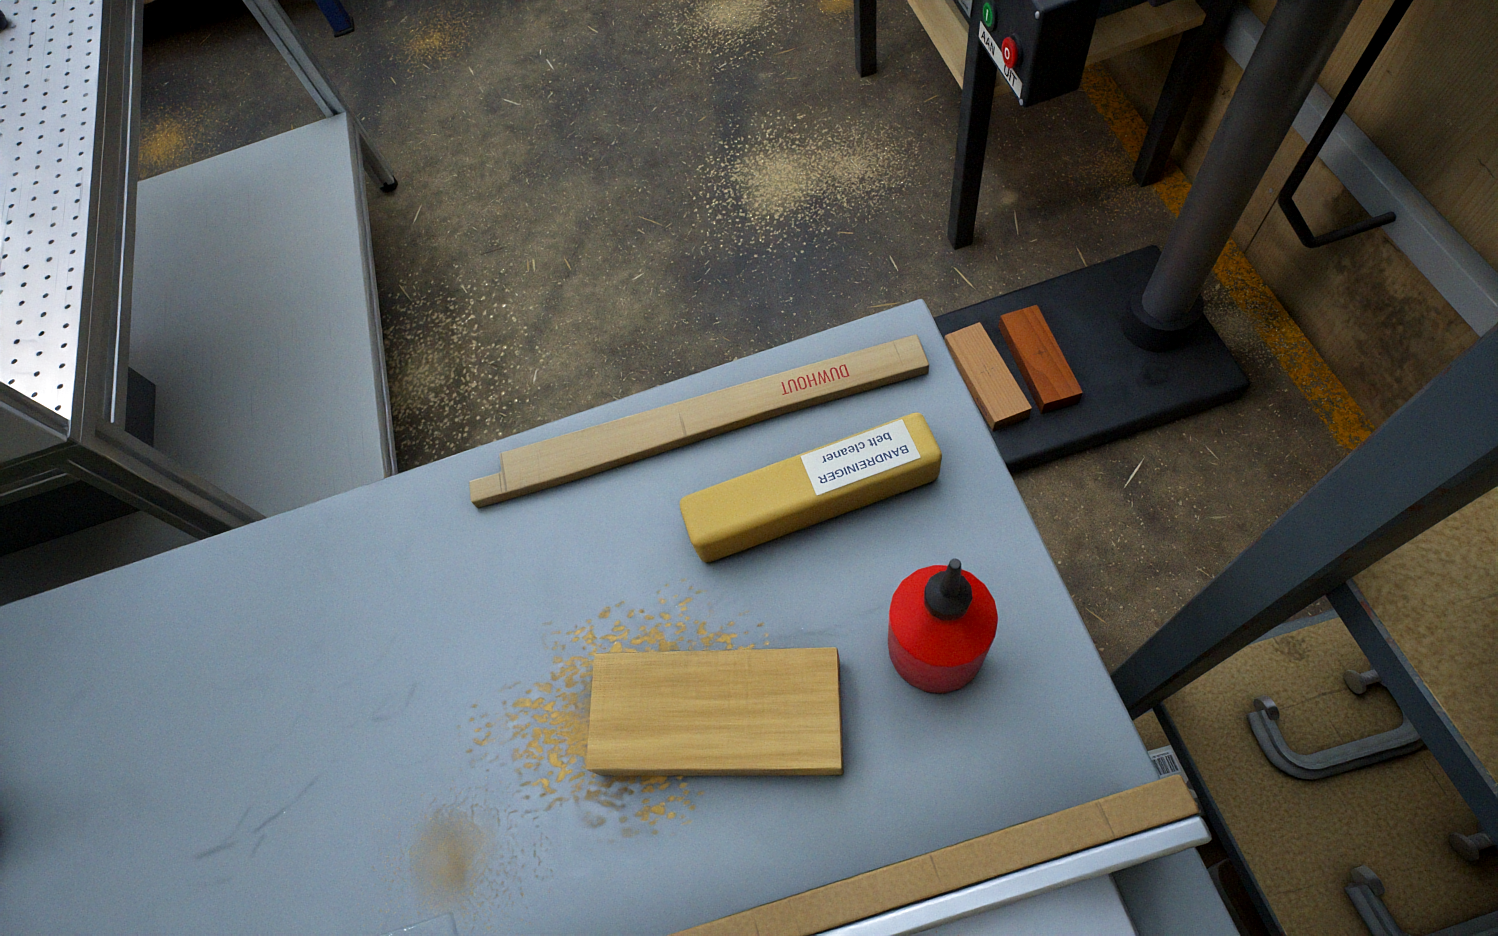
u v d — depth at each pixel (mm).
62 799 577
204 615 619
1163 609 1377
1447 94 1144
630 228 1916
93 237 902
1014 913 445
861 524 564
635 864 498
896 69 1987
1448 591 505
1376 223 1235
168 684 600
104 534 1504
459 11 2361
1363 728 818
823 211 1843
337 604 605
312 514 641
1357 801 794
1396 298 1318
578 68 2177
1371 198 1265
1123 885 453
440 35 2326
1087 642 508
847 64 2021
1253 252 1597
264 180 1836
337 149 1839
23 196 935
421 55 2306
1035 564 533
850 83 1993
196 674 600
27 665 626
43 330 842
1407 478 390
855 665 526
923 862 393
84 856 557
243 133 2291
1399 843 776
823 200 1856
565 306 1852
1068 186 1763
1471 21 1089
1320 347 1506
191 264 1762
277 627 605
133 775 575
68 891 549
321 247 1720
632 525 592
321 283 1677
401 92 2254
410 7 2406
